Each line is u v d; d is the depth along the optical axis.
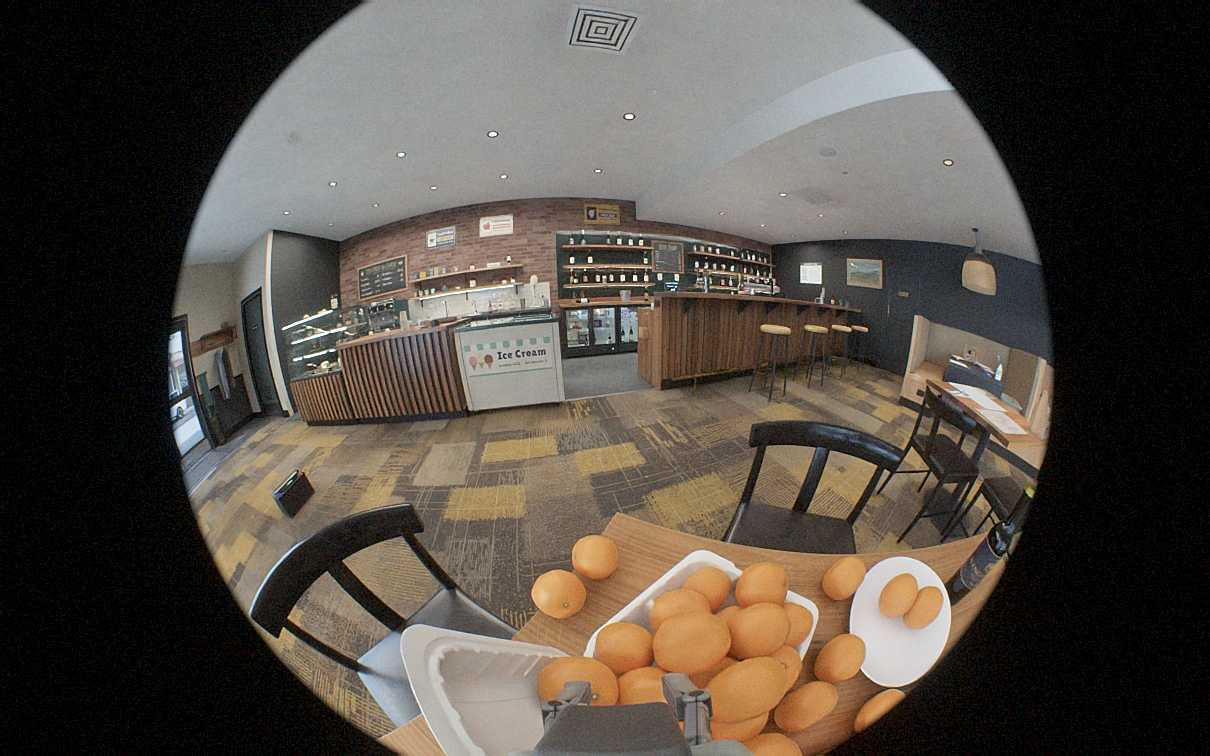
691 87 1.135
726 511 1.094
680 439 1.815
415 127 1.112
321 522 0.609
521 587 0.719
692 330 2.666
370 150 1.060
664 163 2.692
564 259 4.277
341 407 1.654
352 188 1.469
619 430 1.989
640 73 1.029
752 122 1.353
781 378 2.946
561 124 1.752
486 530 0.994
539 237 4.046
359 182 1.450
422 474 1.323
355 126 0.628
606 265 4.225
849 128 0.675
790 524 0.510
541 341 2.189
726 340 2.839
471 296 3.984
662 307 2.499
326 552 0.157
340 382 1.591
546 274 4.280
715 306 2.670
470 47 0.485
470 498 1.197
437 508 1.069
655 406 2.390
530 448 1.744
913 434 0.659
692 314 2.613
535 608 0.633
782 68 0.589
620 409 2.357
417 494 1.135
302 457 1.028
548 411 2.342
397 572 0.601
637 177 3.203
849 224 2.517
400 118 0.889
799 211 2.756
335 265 2.688
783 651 0.076
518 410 2.360
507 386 2.210
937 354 1.697
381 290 3.343
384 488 1.100
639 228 4.477
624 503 1.231
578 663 0.087
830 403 2.092
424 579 0.627
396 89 0.543
